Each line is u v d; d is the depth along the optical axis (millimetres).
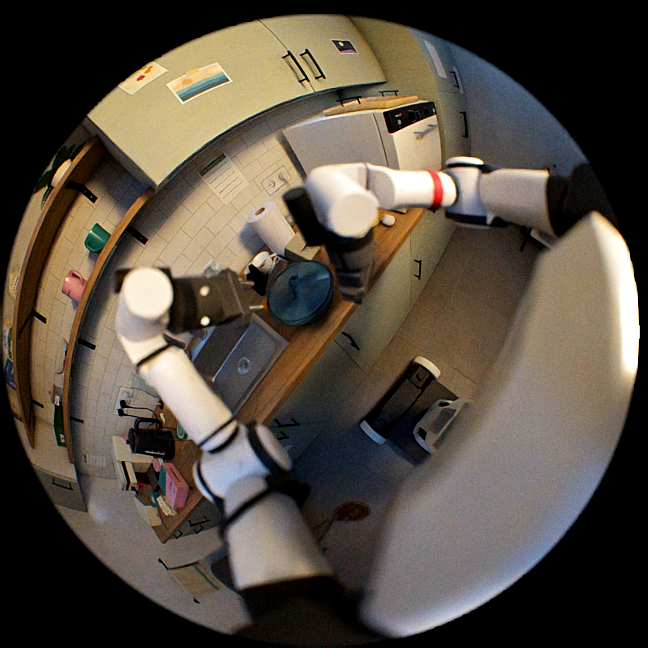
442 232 1100
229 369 911
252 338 923
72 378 364
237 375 877
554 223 80
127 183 310
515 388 50
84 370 426
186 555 493
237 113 250
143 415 780
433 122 425
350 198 185
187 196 530
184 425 196
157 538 464
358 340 850
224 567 464
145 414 791
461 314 1259
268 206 622
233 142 502
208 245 719
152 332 205
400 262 775
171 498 494
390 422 1020
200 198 574
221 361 927
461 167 188
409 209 671
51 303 213
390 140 387
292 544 99
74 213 179
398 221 666
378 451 1149
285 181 787
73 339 263
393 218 640
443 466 61
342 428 1302
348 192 179
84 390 432
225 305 310
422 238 847
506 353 93
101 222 307
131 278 145
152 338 226
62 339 297
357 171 234
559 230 78
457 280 1357
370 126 370
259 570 64
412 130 392
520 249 1137
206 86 130
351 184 190
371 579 617
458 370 1140
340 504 1065
